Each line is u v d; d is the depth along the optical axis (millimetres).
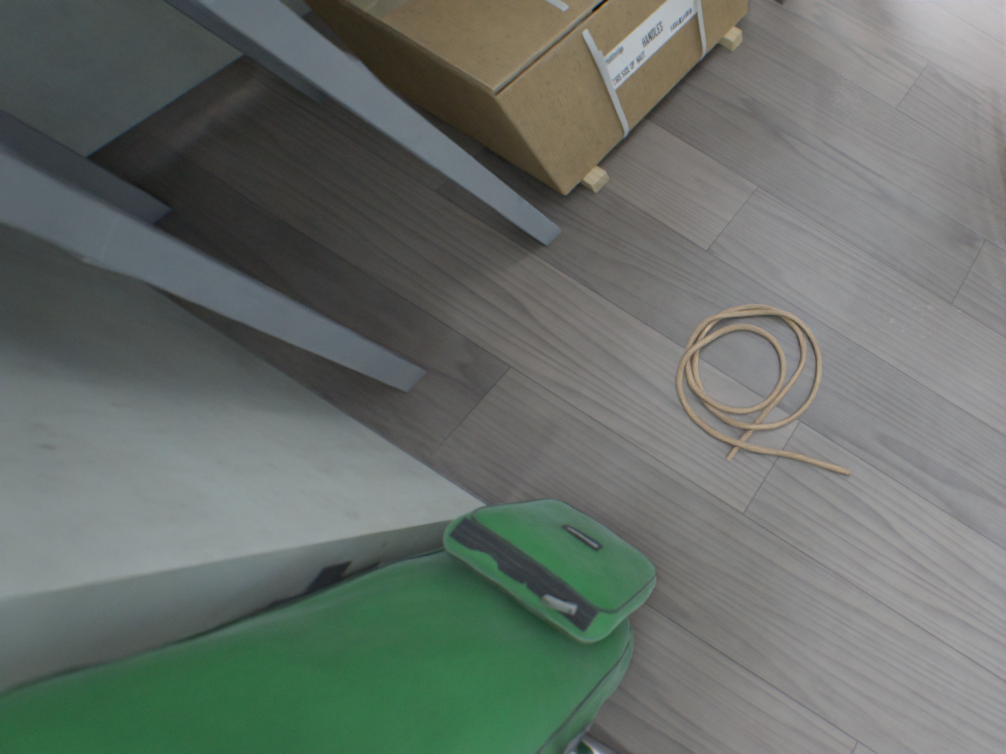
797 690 480
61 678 160
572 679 301
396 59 482
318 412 458
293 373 496
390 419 497
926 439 579
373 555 345
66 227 238
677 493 518
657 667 468
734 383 564
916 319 626
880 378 593
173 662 178
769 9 748
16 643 179
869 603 515
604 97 545
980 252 672
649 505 510
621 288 577
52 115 494
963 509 560
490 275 558
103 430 270
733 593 498
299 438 391
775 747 463
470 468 495
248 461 322
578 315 559
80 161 451
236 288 316
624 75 553
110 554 205
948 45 785
